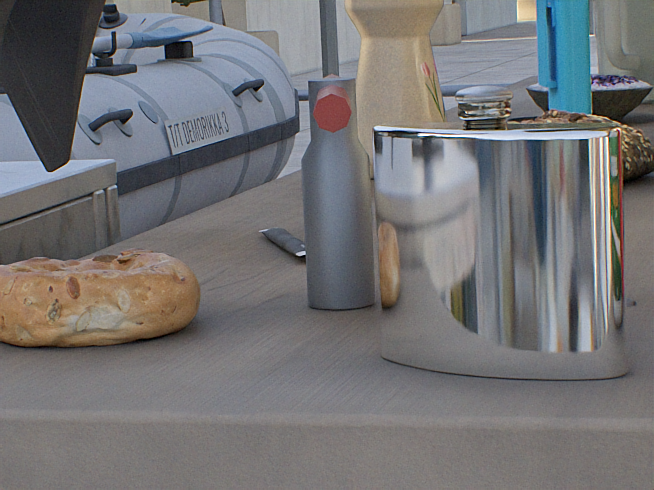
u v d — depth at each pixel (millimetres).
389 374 679
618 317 653
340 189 804
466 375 671
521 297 655
